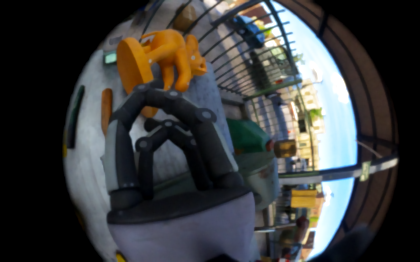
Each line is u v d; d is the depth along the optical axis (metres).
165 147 0.197
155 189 0.151
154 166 0.172
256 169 0.169
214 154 0.060
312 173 1.483
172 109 0.066
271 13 0.182
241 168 0.192
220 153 0.061
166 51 0.105
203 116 0.069
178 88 0.168
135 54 0.053
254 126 1.464
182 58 0.140
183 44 0.125
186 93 0.249
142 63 0.070
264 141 1.284
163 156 0.191
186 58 0.147
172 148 0.210
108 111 0.081
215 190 0.050
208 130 0.065
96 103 0.060
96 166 0.069
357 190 2.101
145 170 0.061
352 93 1.747
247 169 0.178
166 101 0.063
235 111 1.860
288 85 1.384
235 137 1.369
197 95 0.279
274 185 0.192
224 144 0.067
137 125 0.148
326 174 1.372
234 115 1.815
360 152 2.051
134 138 0.143
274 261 1.574
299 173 1.671
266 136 1.386
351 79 1.429
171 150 0.208
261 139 1.248
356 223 1.348
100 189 0.067
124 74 0.078
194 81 0.272
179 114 0.068
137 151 0.062
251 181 0.168
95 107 0.060
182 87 0.169
